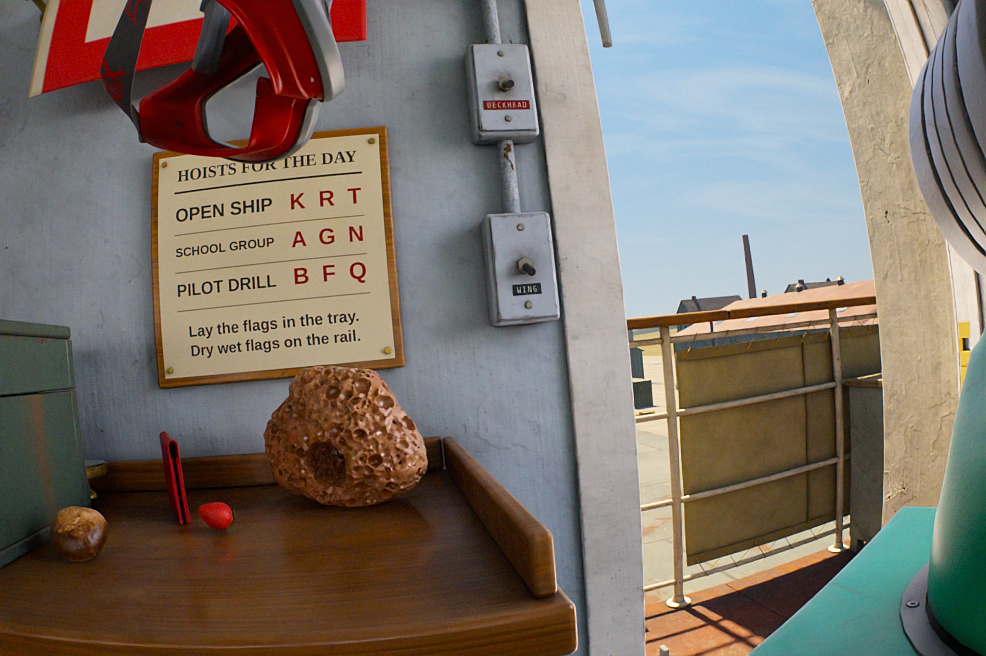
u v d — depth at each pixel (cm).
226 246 60.8
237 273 60.9
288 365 61.5
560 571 66.9
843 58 123.2
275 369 61.3
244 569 34.0
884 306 124.1
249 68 30.0
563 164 68.3
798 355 235.5
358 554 36.9
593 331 68.0
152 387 59.5
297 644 24.4
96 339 58.4
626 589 67.5
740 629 185.4
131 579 30.9
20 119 56.7
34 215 57.1
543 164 68.6
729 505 226.9
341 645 24.8
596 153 69.1
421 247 65.7
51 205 57.6
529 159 68.4
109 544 37.9
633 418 68.4
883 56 109.5
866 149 122.7
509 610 26.8
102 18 52.1
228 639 24.0
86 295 58.3
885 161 117.0
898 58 105.0
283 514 48.1
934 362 108.7
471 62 64.1
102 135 59.1
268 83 24.1
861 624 17.4
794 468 233.4
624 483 67.9
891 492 122.5
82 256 58.3
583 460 67.1
